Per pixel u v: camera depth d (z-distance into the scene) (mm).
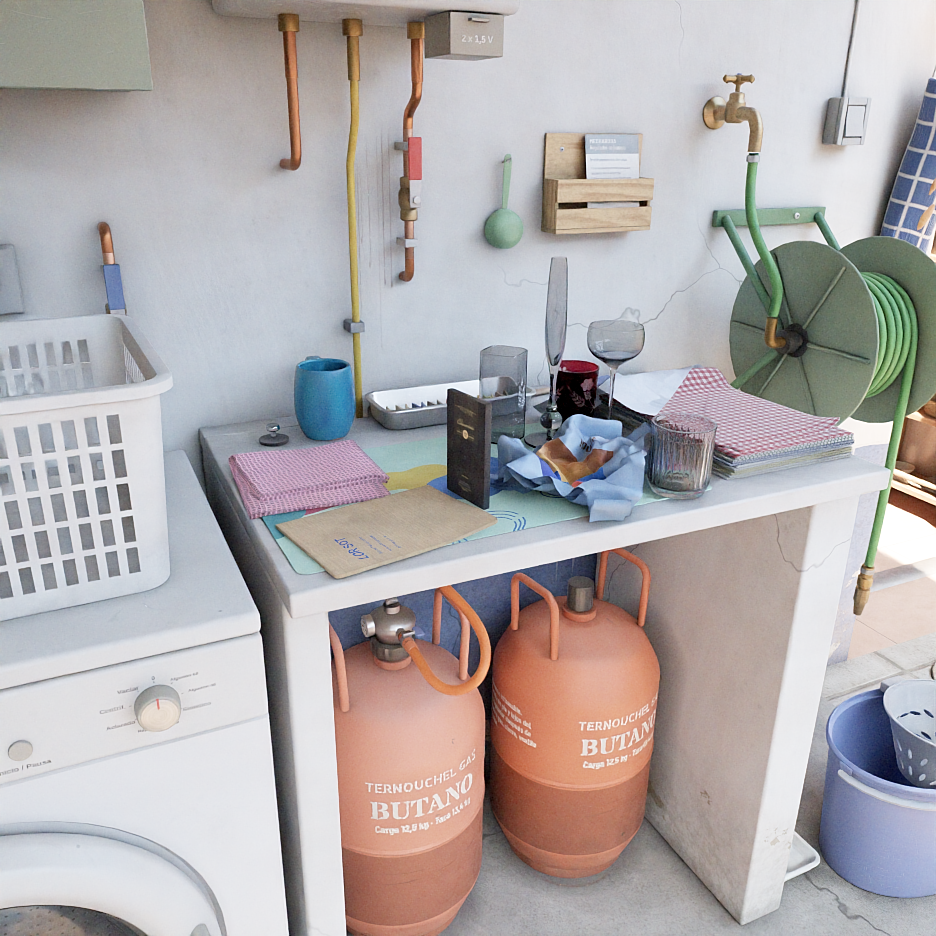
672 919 1510
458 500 1045
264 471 1115
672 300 1618
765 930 1491
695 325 1662
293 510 1020
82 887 806
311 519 997
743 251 1555
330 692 958
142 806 858
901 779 1765
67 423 1078
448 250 1393
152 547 855
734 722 1429
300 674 932
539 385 1550
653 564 1573
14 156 1098
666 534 1039
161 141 1164
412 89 1214
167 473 1167
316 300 1329
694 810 1570
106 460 799
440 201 1359
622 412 1338
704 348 1691
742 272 1667
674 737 1594
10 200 1113
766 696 1348
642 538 1024
